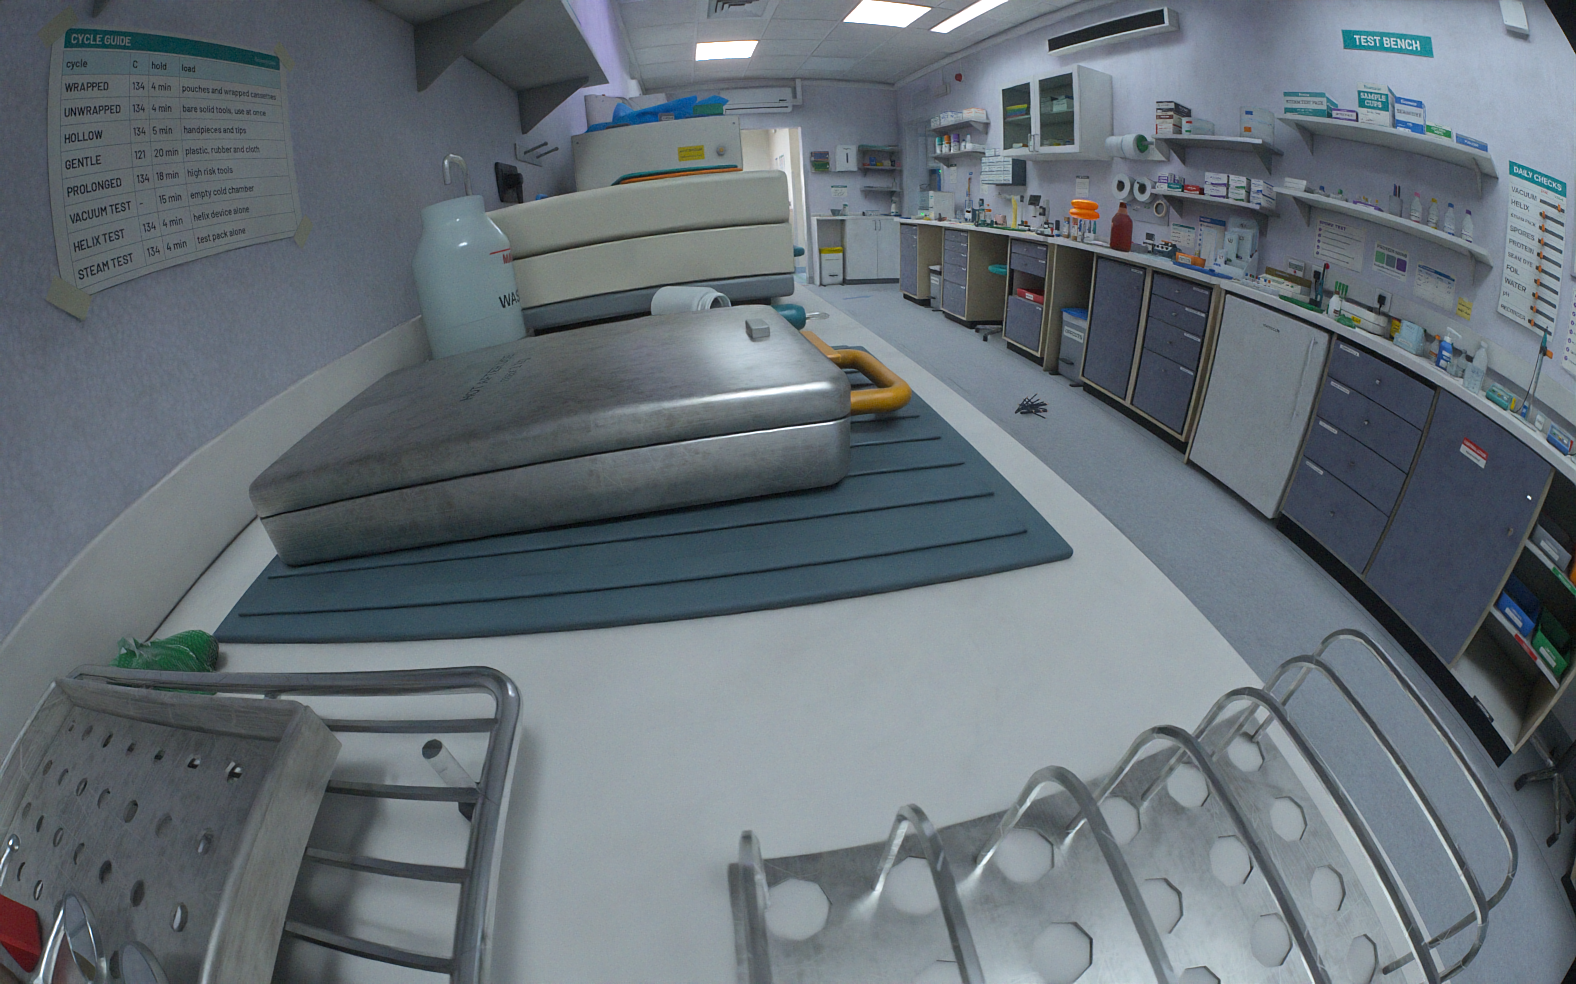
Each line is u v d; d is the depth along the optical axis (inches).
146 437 6.83
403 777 4.69
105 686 2.78
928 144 222.15
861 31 132.61
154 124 4.70
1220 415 67.19
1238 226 65.65
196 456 8.29
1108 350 96.82
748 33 134.49
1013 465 9.83
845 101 207.88
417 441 7.44
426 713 5.53
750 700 5.70
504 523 8.20
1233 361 61.98
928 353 138.33
